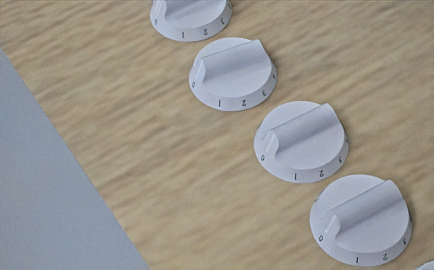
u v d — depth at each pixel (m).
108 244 0.377
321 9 0.459
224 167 0.398
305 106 0.407
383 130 0.407
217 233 0.377
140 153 0.406
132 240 0.377
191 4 0.450
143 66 0.440
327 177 0.391
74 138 0.414
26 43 0.455
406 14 0.453
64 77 0.439
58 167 0.405
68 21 0.464
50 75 0.440
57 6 0.471
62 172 0.403
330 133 0.396
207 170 0.398
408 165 0.393
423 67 0.429
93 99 0.429
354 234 0.362
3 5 0.474
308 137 0.391
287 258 0.367
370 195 0.360
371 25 0.449
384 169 0.393
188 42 0.449
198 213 0.384
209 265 0.367
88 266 0.371
